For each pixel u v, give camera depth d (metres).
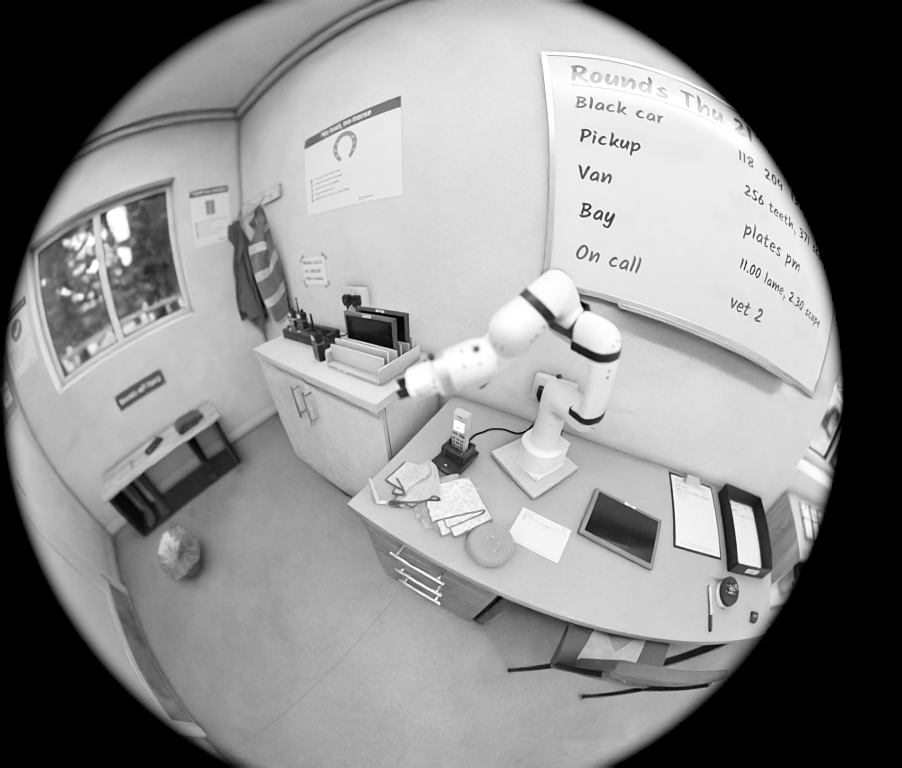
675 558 0.393
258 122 0.843
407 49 0.383
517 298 0.430
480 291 0.807
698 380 0.499
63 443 0.529
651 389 0.613
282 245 1.246
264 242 1.136
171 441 1.202
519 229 0.637
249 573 0.994
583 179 0.453
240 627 0.729
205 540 1.093
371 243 0.937
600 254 0.536
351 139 0.713
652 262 0.457
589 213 0.496
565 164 0.454
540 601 0.412
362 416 0.875
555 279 0.406
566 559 0.486
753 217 0.173
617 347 0.388
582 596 0.399
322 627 0.828
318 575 1.055
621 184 0.401
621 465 0.704
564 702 0.447
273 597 0.912
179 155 0.711
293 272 1.301
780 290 0.191
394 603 0.961
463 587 0.592
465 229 0.723
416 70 0.442
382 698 0.564
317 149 0.804
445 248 0.794
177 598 0.724
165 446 1.159
